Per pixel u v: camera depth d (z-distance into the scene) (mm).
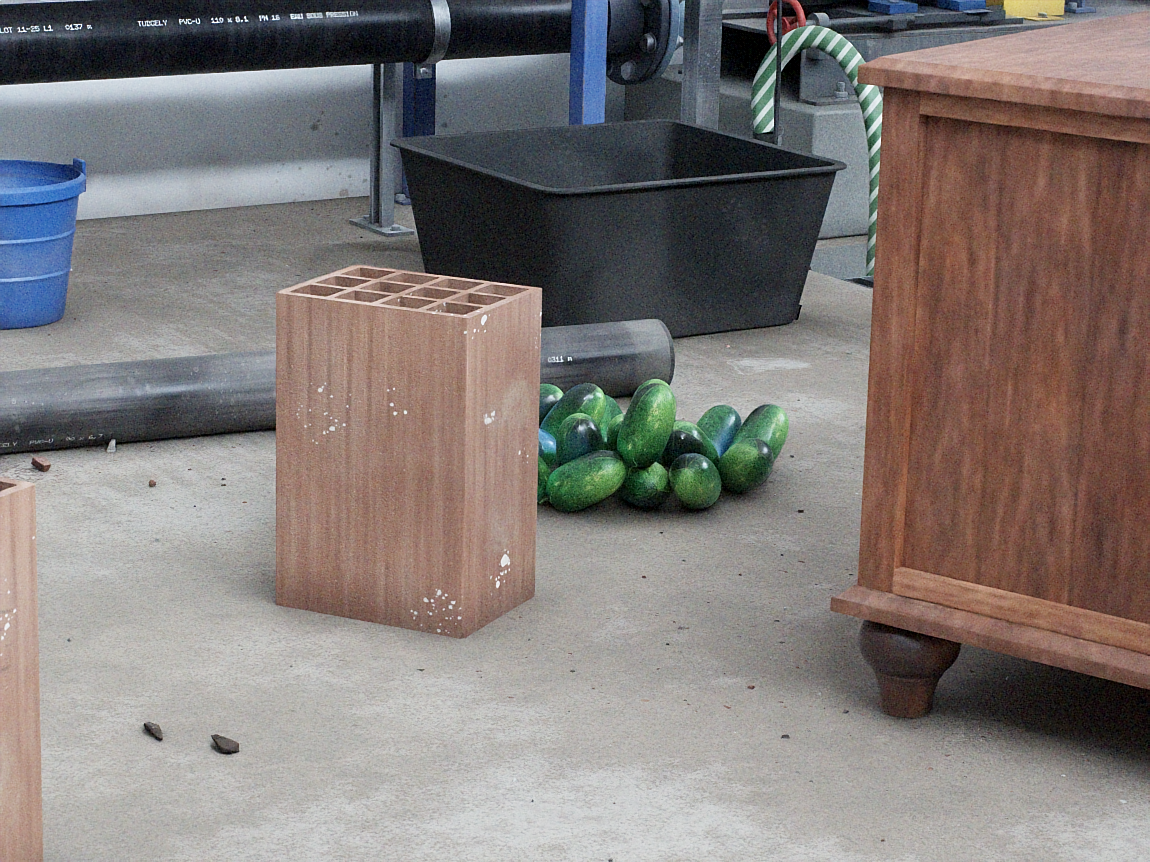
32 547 2104
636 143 4273
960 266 2430
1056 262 2376
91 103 4575
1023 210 2385
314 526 2767
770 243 3946
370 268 2844
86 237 4476
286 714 2522
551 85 5013
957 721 2548
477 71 4929
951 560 2489
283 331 2734
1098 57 2452
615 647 2712
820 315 4086
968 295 2431
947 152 2417
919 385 2476
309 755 2431
